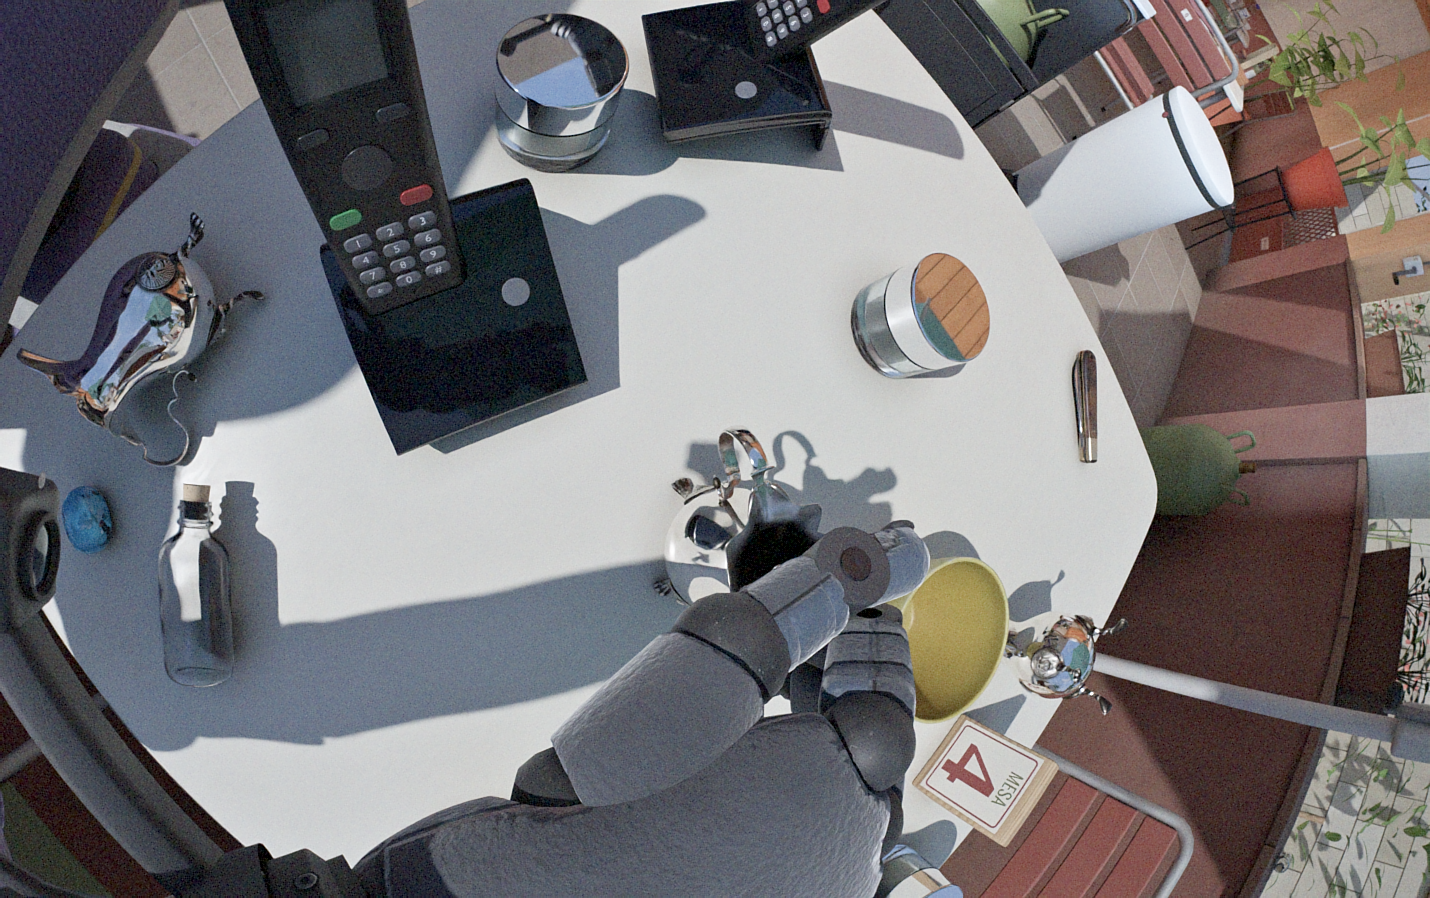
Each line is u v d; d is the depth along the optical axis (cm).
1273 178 221.0
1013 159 151.9
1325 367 111.9
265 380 22.8
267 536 22.5
